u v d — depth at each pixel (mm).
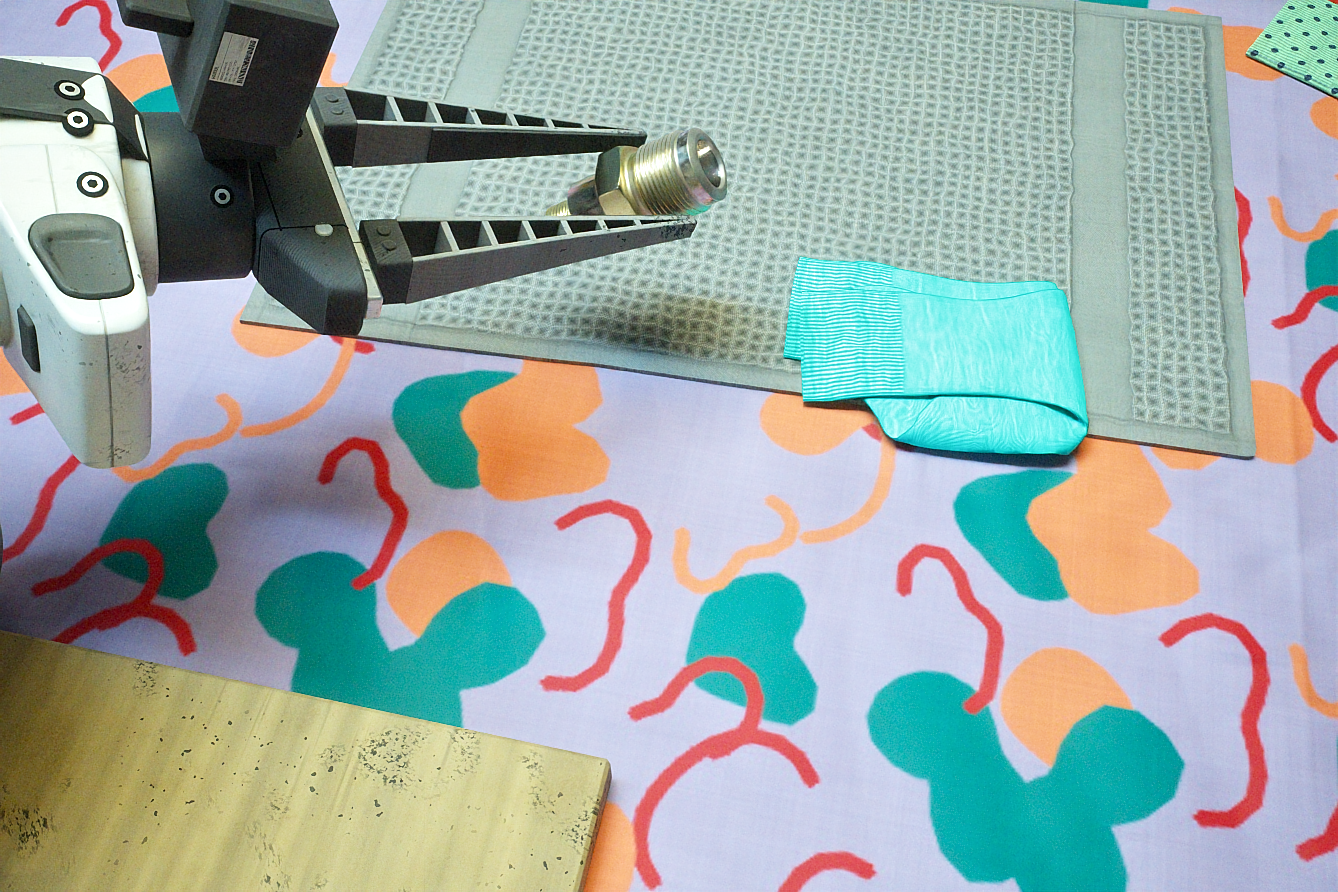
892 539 516
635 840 450
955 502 525
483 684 481
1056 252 596
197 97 352
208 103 354
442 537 516
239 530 517
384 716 456
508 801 439
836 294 572
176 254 399
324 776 444
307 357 565
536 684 482
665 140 485
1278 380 560
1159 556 512
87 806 438
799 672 485
